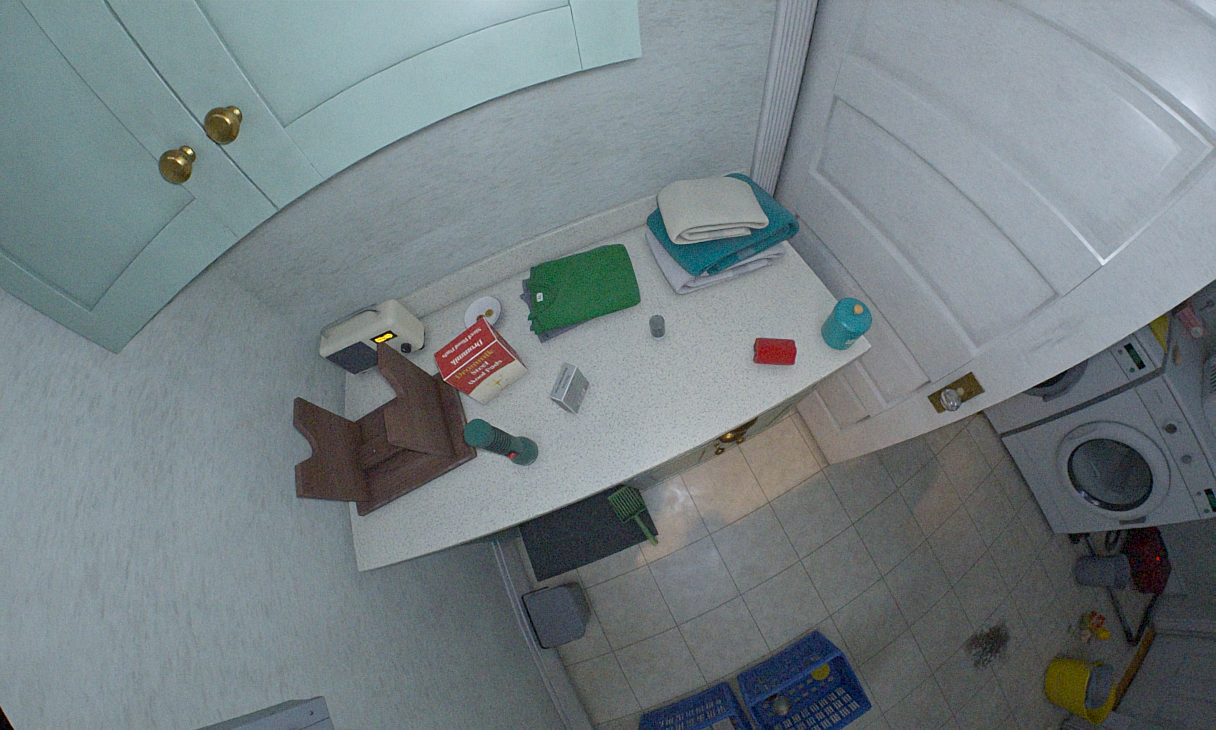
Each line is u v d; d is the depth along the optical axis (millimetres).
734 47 612
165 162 110
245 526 307
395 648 467
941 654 896
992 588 1000
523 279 862
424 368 740
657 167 817
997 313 502
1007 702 673
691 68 624
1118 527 687
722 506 1358
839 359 715
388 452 596
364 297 686
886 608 1058
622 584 1204
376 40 188
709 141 812
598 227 873
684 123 738
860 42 534
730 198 714
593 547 1281
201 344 333
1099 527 782
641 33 523
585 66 298
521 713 655
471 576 896
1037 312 417
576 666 1017
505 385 700
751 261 828
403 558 517
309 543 425
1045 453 1085
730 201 710
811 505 1331
